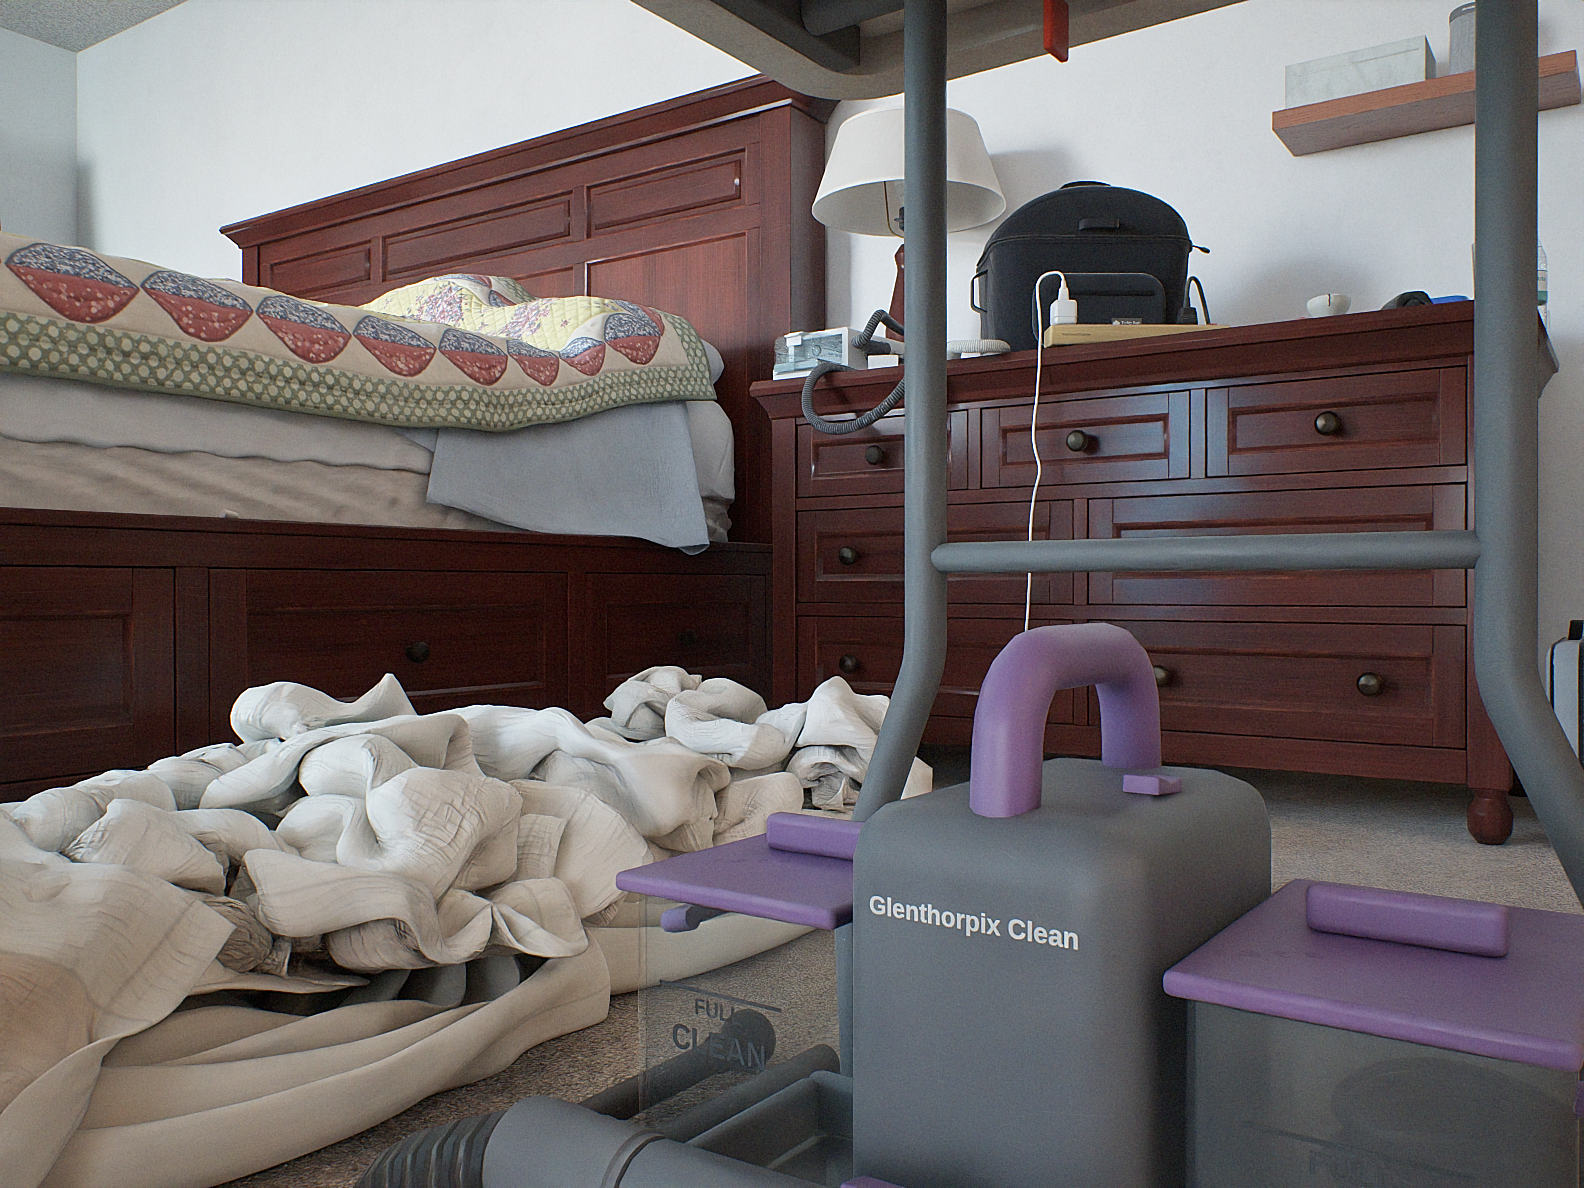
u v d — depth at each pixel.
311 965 0.970
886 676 2.193
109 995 0.728
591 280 3.193
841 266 2.946
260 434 1.851
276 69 4.189
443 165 3.403
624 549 2.382
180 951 0.756
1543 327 1.739
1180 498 1.895
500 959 0.998
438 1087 0.821
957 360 2.068
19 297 1.556
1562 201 2.135
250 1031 0.802
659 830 1.093
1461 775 1.683
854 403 2.203
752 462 2.896
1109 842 0.391
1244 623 1.843
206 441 1.781
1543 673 2.154
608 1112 0.770
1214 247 2.462
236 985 0.794
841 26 0.780
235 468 1.829
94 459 1.669
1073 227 2.107
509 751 1.155
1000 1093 0.401
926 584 0.733
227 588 1.718
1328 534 0.611
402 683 1.970
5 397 1.561
